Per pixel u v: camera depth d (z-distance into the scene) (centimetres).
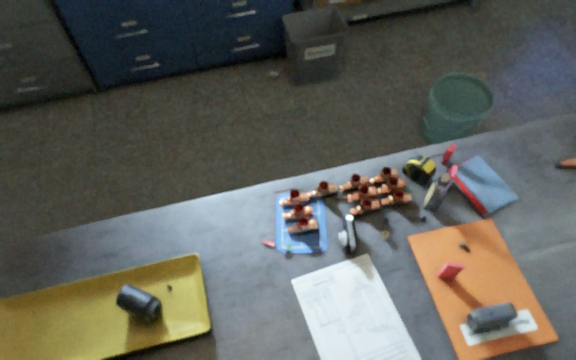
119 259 109.2
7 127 246.6
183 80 263.6
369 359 94.4
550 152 123.5
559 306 99.6
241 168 226.3
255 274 106.0
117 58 239.2
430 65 264.5
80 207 215.9
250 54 260.7
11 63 225.4
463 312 98.8
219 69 268.0
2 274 107.8
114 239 112.3
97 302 102.9
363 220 113.3
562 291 101.5
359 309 100.5
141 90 259.9
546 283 102.6
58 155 234.4
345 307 100.8
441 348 95.3
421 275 104.6
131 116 248.6
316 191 115.2
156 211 116.6
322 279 104.7
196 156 231.4
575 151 123.4
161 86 261.3
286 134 238.0
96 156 233.4
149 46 237.9
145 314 92.5
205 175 224.5
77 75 242.0
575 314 98.5
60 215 213.7
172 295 103.3
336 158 228.1
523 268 104.8
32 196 220.3
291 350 96.0
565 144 124.9
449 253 106.9
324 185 116.4
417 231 111.1
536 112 241.3
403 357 94.4
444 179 103.3
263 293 103.3
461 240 108.7
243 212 115.7
